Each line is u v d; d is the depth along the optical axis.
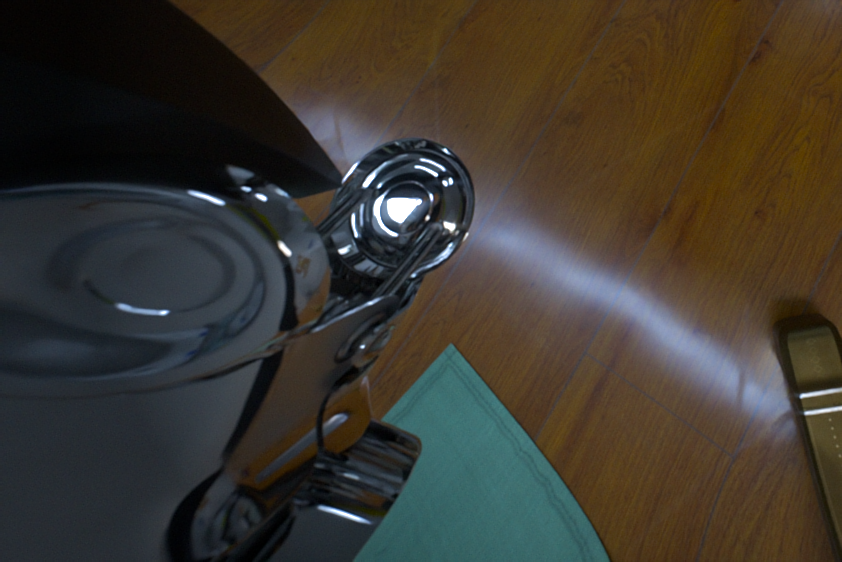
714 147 0.270
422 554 0.235
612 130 0.279
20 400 0.061
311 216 0.285
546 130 0.284
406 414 0.251
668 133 0.275
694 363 0.243
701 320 0.248
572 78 0.291
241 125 0.057
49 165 0.054
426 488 0.241
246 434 0.063
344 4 0.321
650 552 0.227
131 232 0.056
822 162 0.262
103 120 0.051
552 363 0.250
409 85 0.301
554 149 0.280
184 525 0.064
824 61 0.277
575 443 0.240
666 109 0.279
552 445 0.240
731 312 0.247
